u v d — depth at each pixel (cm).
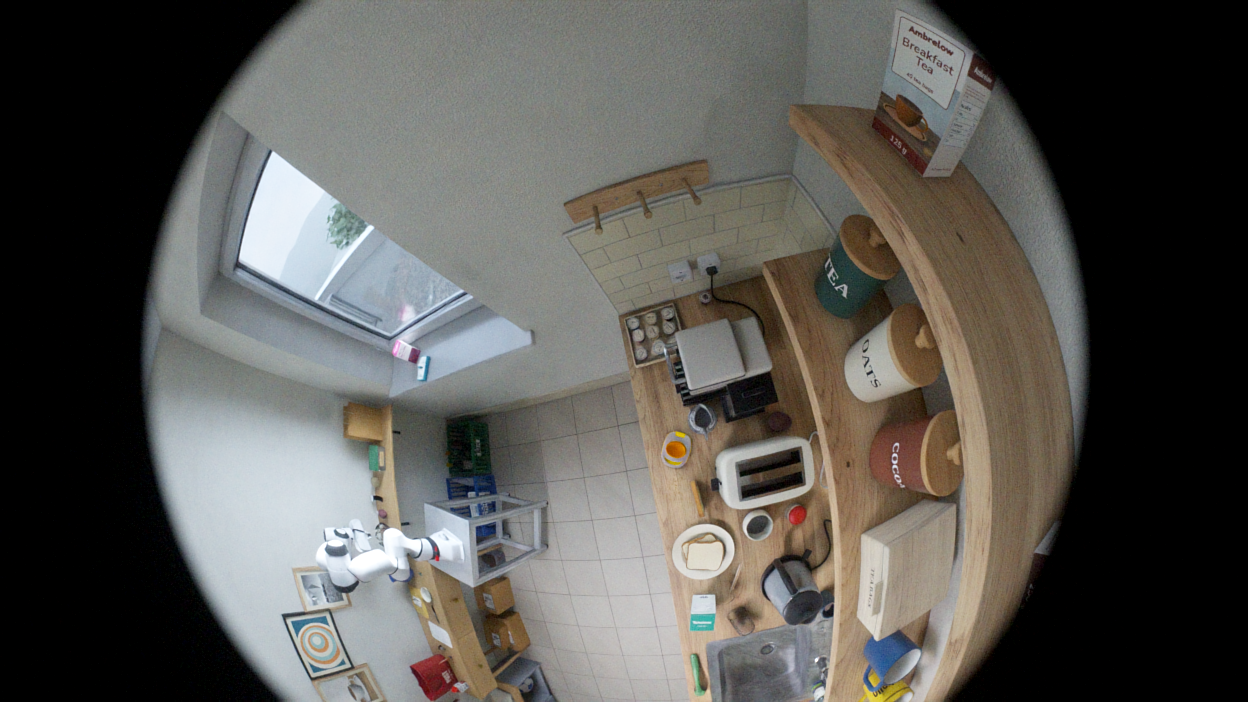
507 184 46.6
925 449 16.6
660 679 117.6
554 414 202.7
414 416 180.4
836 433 32.1
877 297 34.2
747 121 38.3
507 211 53.2
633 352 98.2
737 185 53.8
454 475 200.6
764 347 63.4
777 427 74.5
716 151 45.9
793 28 16.9
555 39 21.9
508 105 31.0
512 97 29.8
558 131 38.4
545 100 32.0
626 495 172.2
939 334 9.9
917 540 16.4
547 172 46.5
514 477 198.4
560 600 160.0
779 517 70.2
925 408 26.6
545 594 164.2
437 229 51.1
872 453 28.3
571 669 135.9
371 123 22.8
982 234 7.1
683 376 90.5
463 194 45.4
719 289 96.8
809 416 76.0
